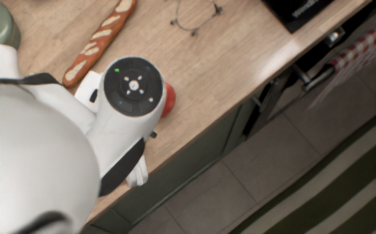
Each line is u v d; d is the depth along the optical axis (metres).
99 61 0.839
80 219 0.223
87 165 0.230
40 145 0.175
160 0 0.824
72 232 0.217
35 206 0.160
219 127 1.080
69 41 0.855
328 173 1.584
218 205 1.658
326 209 1.575
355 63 0.990
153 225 1.703
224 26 0.795
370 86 1.583
